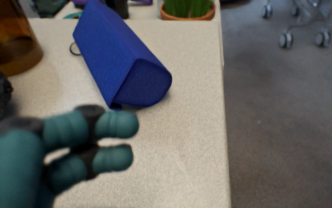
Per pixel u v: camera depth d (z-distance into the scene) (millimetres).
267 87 1579
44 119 77
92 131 88
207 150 216
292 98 1498
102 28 262
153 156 214
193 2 441
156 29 374
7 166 53
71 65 317
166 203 184
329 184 1103
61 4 2252
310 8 2340
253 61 1785
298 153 1224
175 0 418
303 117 1387
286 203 1052
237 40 1997
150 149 219
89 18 292
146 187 194
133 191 192
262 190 1098
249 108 1456
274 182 1122
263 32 2067
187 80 285
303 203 1049
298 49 1866
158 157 213
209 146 218
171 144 222
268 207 1044
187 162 208
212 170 202
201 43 340
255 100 1501
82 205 186
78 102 267
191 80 285
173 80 286
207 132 230
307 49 1860
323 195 1069
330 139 1274
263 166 1182
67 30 386
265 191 1094
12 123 71
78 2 648
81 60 324
